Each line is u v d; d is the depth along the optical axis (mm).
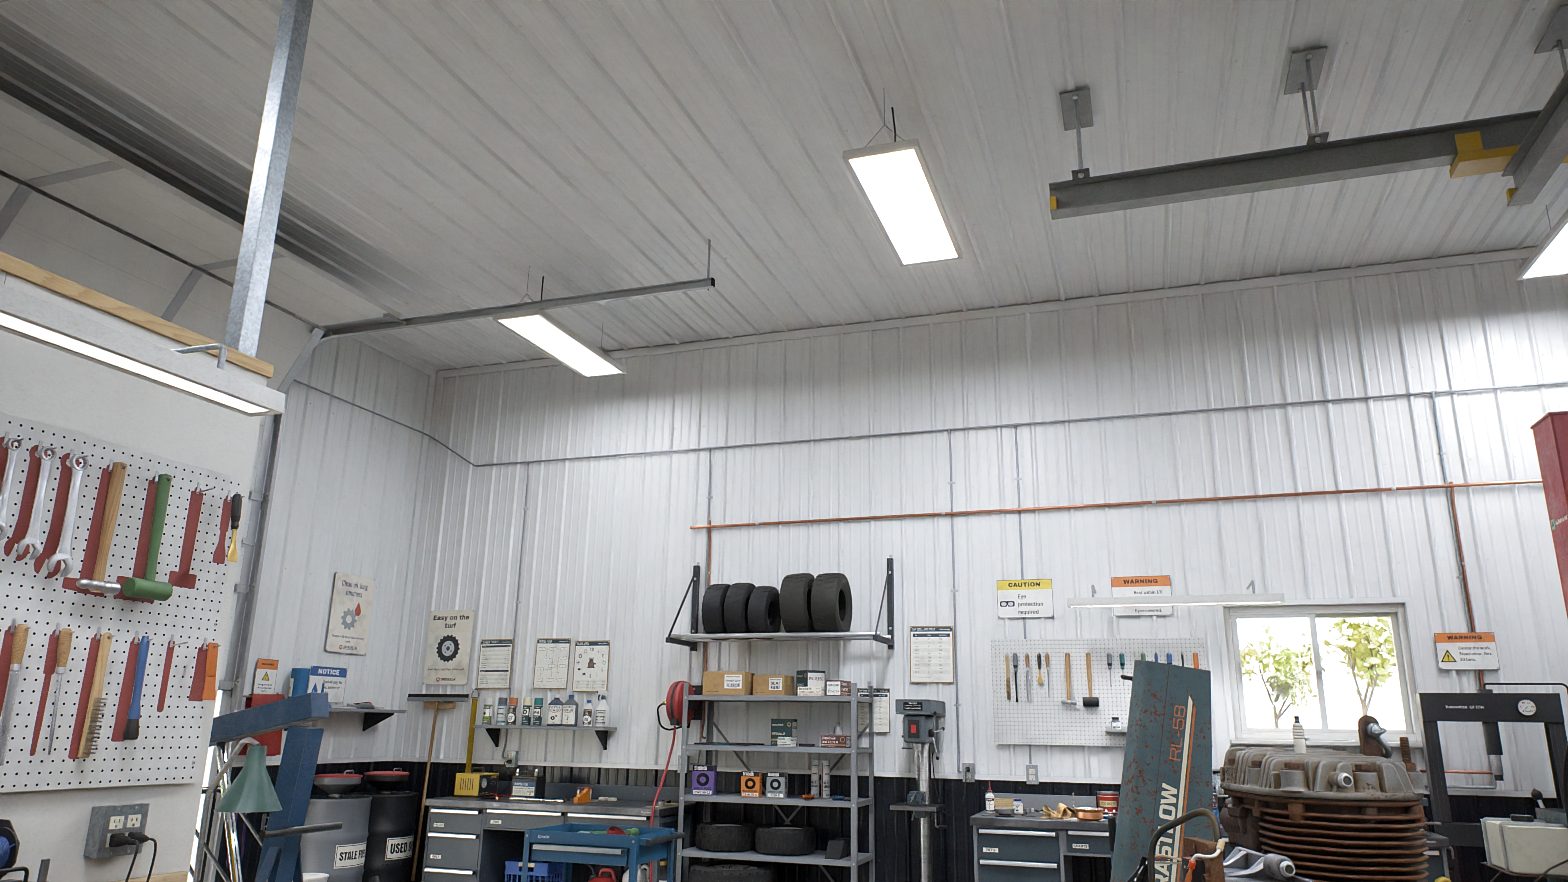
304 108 5097
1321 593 6201
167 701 2627
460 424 8642
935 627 6882
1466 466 6106
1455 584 5983
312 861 6692
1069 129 5114
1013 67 4662
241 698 6578
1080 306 7128
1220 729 6191
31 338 2071
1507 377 6173
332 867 6714
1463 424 6185
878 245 6445
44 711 2332
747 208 6011
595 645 7673
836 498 7374
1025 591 6753
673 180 5715
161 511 2599
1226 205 5884
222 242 5830
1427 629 5973
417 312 7596
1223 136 5207
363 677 7761
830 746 6537
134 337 2180
